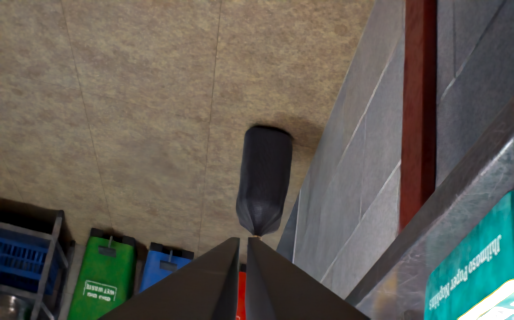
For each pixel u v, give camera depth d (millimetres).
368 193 1557
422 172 1068
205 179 3045
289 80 2244
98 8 2096
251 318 91
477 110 929
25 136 3012
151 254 3893
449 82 1076
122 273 3813
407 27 1307
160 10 2048
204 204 3298
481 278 471
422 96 1128
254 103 2410
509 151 404
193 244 3834
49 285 3916
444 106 1082
